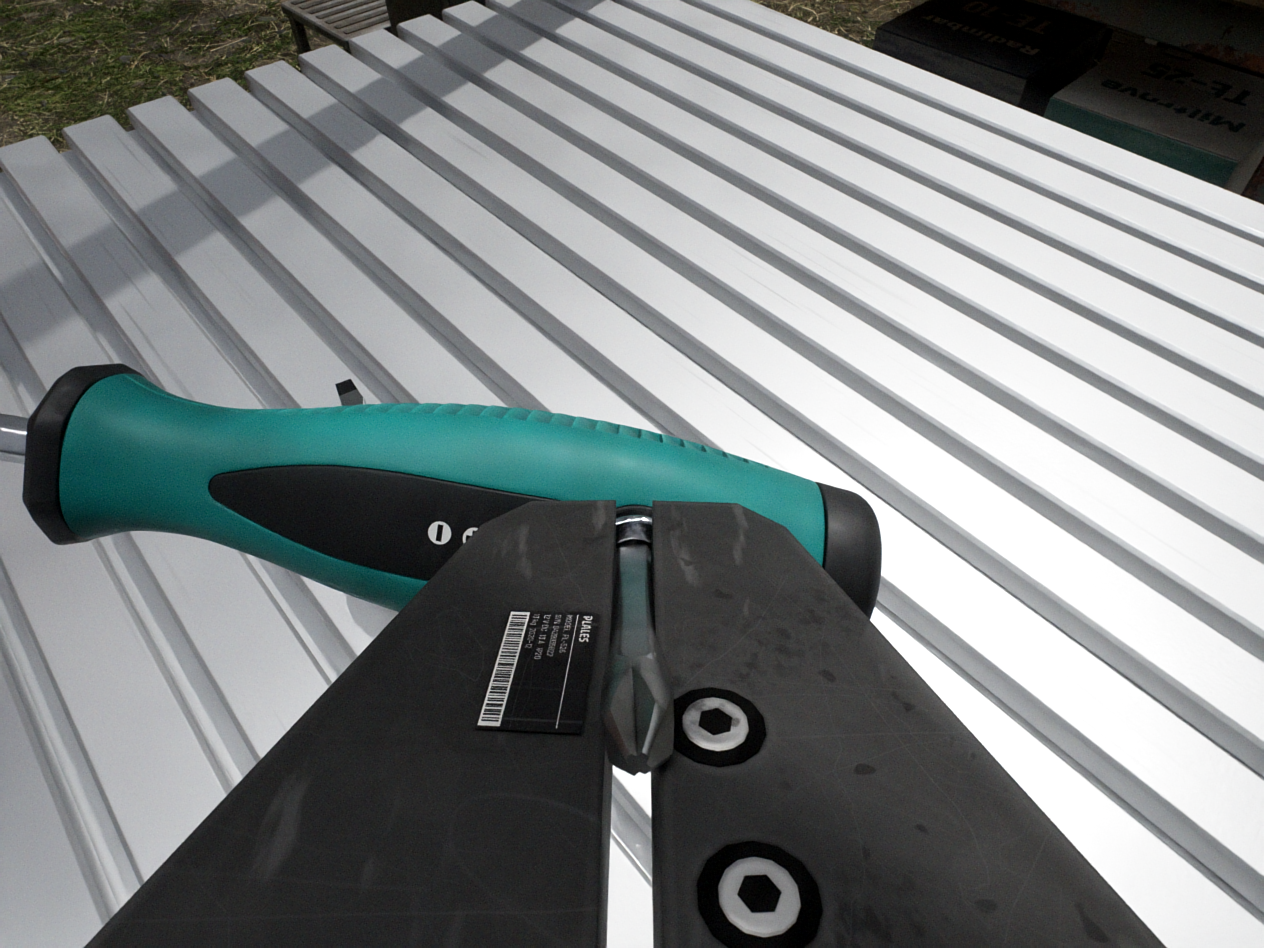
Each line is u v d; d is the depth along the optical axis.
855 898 0.057
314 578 0.119
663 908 0.056
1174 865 0.210
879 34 0.883
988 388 0.329
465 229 0.397
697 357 0.347
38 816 0.220
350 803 0.064
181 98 2.274
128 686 0.244
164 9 2.675
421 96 0.499
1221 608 0.259
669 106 0.475
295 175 0.430
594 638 0.079
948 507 0.284
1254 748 0.232
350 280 0.371
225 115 0.473
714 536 0.094
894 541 0.275
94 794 0.236
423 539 0.113
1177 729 0.233
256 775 0.066
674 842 0.060
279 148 0.448
